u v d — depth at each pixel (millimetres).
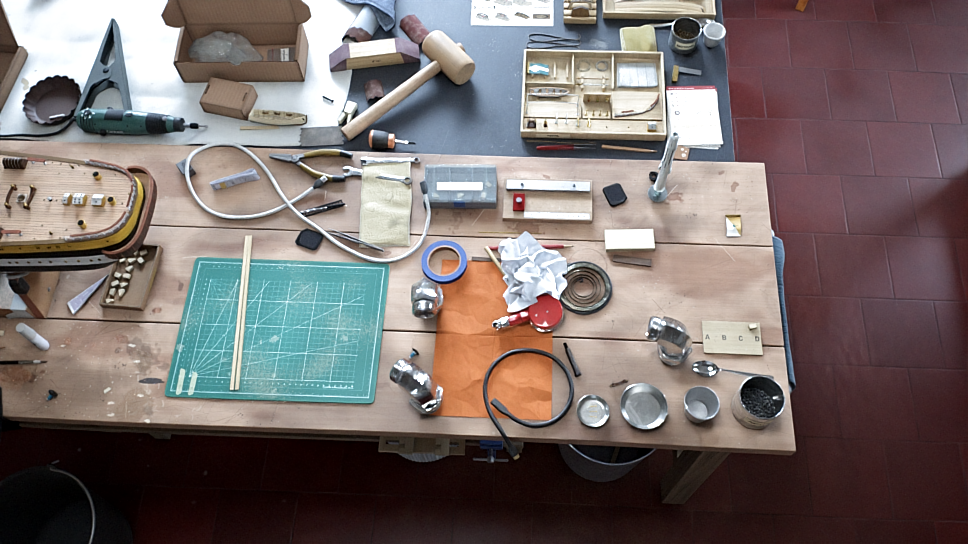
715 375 1455
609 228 1585
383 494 2150
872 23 2790
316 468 2182
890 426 2202
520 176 1640
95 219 1340
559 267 1534
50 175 1378
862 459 2167
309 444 2210
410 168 1652
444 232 1588
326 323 1508
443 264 1558
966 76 2690
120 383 1470
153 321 1520
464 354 1479
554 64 1769
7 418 1459
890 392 2242
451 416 1431
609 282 1530
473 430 1420
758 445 1401
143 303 1524
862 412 2220
